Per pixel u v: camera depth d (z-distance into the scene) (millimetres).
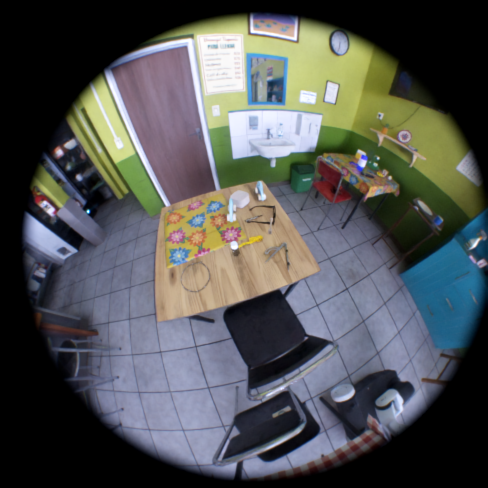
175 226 778
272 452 306
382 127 1105
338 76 868
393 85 588
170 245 691
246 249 695
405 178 1147
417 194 1063
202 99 972
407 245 1391
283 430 252
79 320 842
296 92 1050
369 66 685
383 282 1299
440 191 768
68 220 1035
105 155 1603
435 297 811
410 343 856
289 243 712
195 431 555
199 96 883
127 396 622
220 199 906
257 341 704
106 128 676
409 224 1295
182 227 778
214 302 554
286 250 670
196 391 787
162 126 1019
